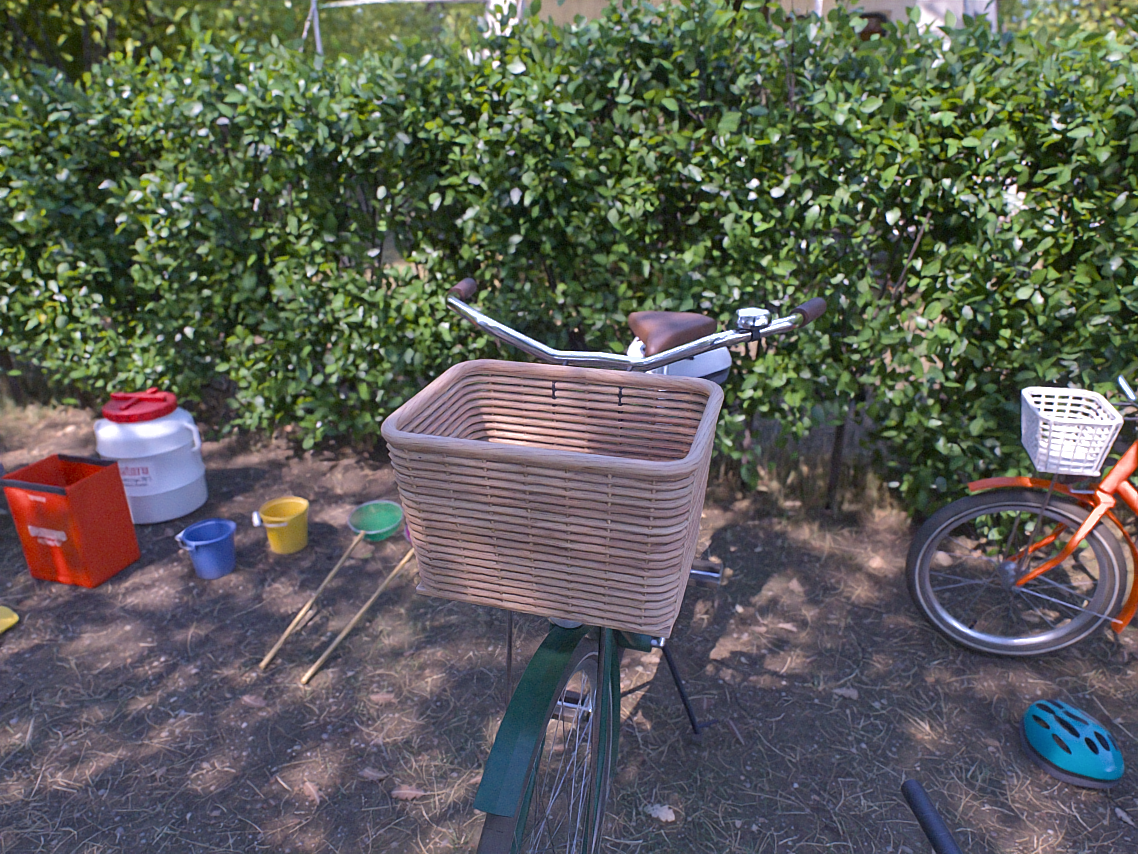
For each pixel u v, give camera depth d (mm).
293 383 3188
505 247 2723
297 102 2831
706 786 1803
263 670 2182
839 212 2441
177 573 2633
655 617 961
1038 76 2449
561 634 1182
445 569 1020
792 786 1800
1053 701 1913
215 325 3335
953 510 2085
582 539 927
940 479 2569
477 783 1814
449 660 2208
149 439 2812
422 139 2748
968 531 2846
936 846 1003
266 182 2852
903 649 2238
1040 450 1914
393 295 3064
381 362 3113
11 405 4092
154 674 2175
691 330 1726
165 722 2010
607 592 955
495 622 2361
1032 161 2410
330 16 7459
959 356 2652
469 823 1716
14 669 2209
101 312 3416
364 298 3077
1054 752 1818
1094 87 2137
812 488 3049
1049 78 2248
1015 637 2186
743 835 1685
